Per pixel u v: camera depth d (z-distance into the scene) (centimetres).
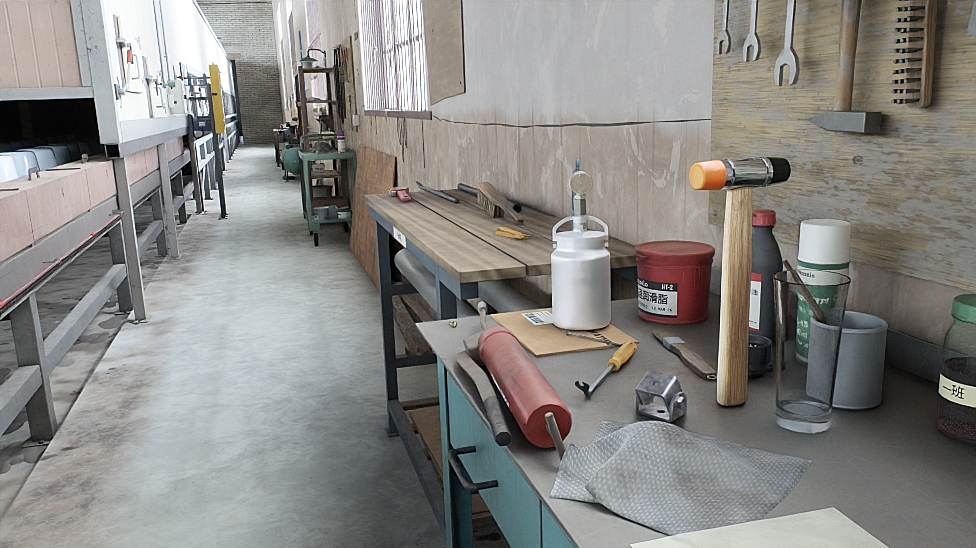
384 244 274.2
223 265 614.4
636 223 177.6
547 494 73.9
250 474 261.7
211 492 250.3
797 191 120.4
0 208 246.0
